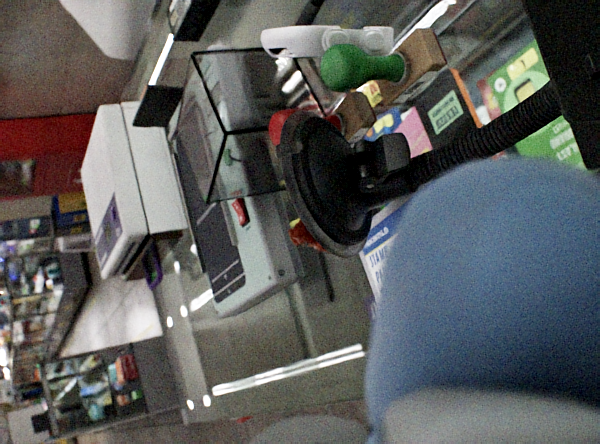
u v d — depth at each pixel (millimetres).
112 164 674
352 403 2253
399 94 327
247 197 476
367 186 290
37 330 8764
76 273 6854
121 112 701
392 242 51
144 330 4961
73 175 3971
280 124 351
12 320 7517
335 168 285
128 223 658
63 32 2915
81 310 8042
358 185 288
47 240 9495
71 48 3064
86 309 7625
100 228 775
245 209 479
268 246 463
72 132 3660
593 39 182
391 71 313
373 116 366
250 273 492
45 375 3664
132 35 1219
